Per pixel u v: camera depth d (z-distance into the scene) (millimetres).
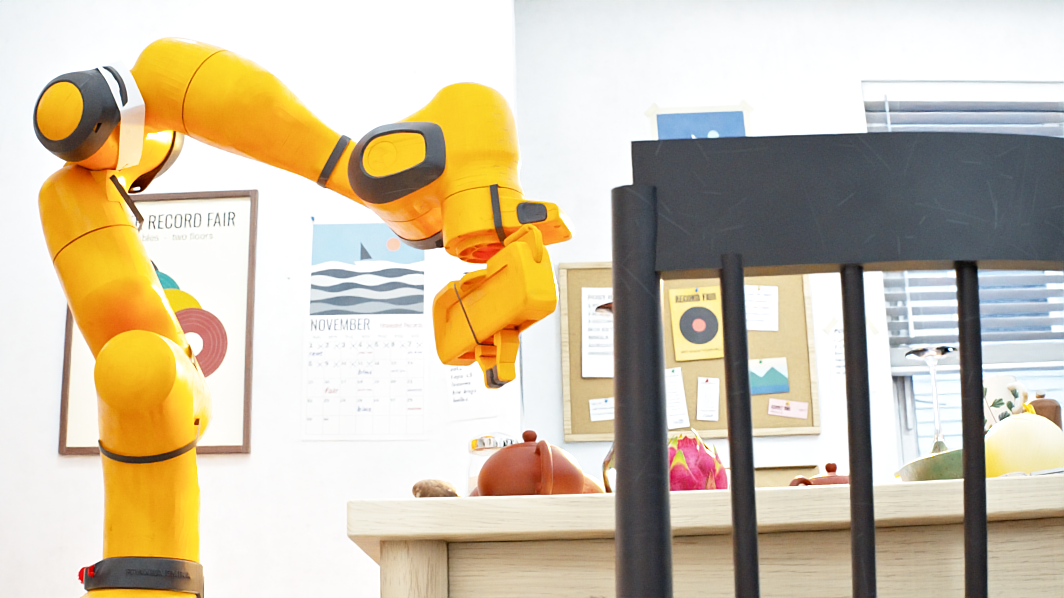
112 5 3665
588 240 4134
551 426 3985
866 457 752
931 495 1087
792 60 4281
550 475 1159
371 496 3287
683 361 4016
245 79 1551
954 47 4285
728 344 758
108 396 1484
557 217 1419
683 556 1119
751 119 4229
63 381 3359
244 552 3256
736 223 770
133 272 1599
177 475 1531
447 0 3639
